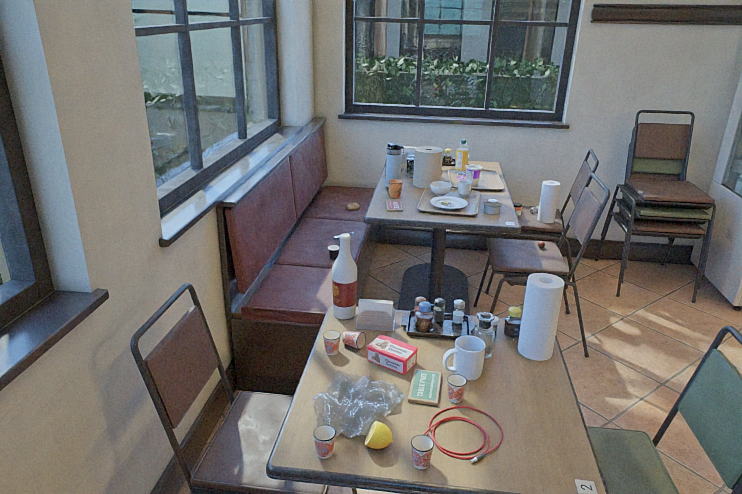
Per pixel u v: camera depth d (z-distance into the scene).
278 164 2.846
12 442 1.252
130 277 1.680
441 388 1.528
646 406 2.604
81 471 1.512
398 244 4.254
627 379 2.786
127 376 1.705
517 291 3.606
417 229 4.193
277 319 2.466
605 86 3.678
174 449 1.542
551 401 1.491
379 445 1.290
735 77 3.573
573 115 3.769
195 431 2.212
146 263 1.767
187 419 2.165
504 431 1.382
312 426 1.380
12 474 1.260
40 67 1.276
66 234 1.434
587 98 3.719
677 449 2.360
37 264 1.432
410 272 3.765
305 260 2.932
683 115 3.691
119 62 1.551
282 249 3.186
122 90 1.574
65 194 1.391
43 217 1.423
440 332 1.777
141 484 1.844
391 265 3.915
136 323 1.734
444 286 3.591
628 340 3.112
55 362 1.372
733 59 3.536
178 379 1.590
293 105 3.461
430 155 3.100
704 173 3.815
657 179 3.720
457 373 1.570
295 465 1.265
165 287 1.905
